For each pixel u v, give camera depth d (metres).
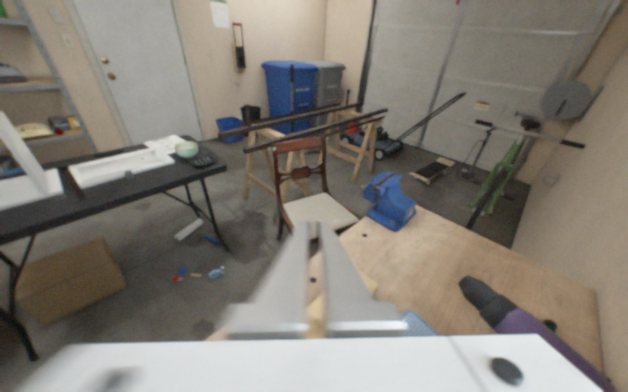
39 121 2.224
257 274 1.615
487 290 0.373
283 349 0.060
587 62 2.308
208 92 3.209
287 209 1.540
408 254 0.699
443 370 0.054
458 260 0.693
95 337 1.231
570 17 2.251
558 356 0.058
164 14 2.542
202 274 1.587
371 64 3.779
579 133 1.978
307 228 0.170
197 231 1.916
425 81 3.330
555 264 0.979
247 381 0.052
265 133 1.946
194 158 1.379
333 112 2.748
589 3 2.149
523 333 0.319
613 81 1.861
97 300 1.385
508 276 0.656
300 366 0.055
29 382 1.064
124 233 1.846
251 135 2.068
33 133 1.982
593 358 0.492
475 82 2.939
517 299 0.597
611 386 0.271
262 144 1.612
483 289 0.375
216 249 1.774
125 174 1.155
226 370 0.054
